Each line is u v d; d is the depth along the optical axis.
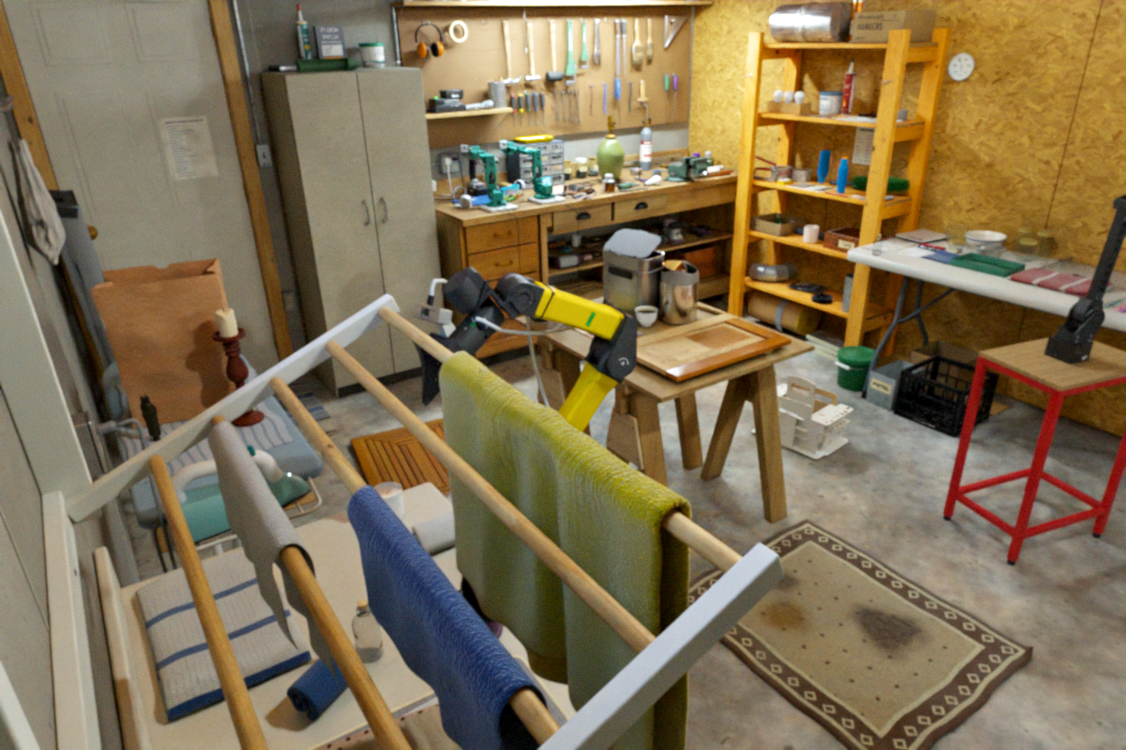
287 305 4.046
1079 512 2.943
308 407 3.900
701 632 0.465
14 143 1.836
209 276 1.748
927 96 3.749
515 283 1.334
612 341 1.438
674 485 3.177
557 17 4.386
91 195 3.440
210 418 0.904
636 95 4.877
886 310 4.190
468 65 4.185
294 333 4.174
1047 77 3.336
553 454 0.642
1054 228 3.465
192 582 0.675
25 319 0.785
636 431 2.515
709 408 3.811
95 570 1.216
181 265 1.856
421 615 0.568
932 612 2.453
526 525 0.589
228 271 3.878
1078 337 2.489
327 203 3.617
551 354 2.860
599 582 0.636
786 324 4.585
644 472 2.553
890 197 3.881
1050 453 3.347
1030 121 3.436
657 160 5.110
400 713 1.038
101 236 3.520
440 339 1.296
